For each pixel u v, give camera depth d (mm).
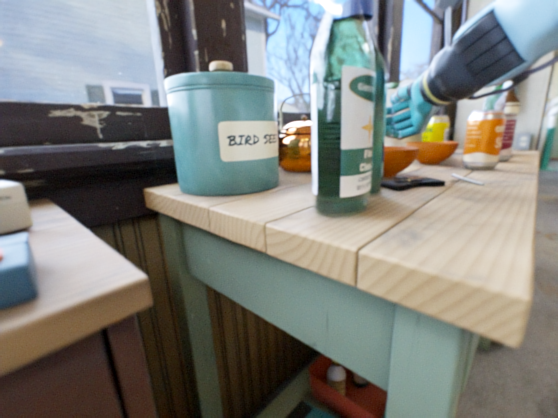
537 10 227
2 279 146
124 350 188
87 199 473
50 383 158
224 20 634
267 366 957
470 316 167
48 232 272
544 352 1134
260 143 412
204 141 386
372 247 216
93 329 161
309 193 409
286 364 1040
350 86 258
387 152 478
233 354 821
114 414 189
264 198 386
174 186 498
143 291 180
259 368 925
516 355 1126
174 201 411
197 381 567
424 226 258
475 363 1095
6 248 172
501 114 540
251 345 876
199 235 449
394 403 244
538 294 1527
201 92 369
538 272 1756
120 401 209
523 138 1915
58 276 184
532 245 210
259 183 423
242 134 392
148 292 183
